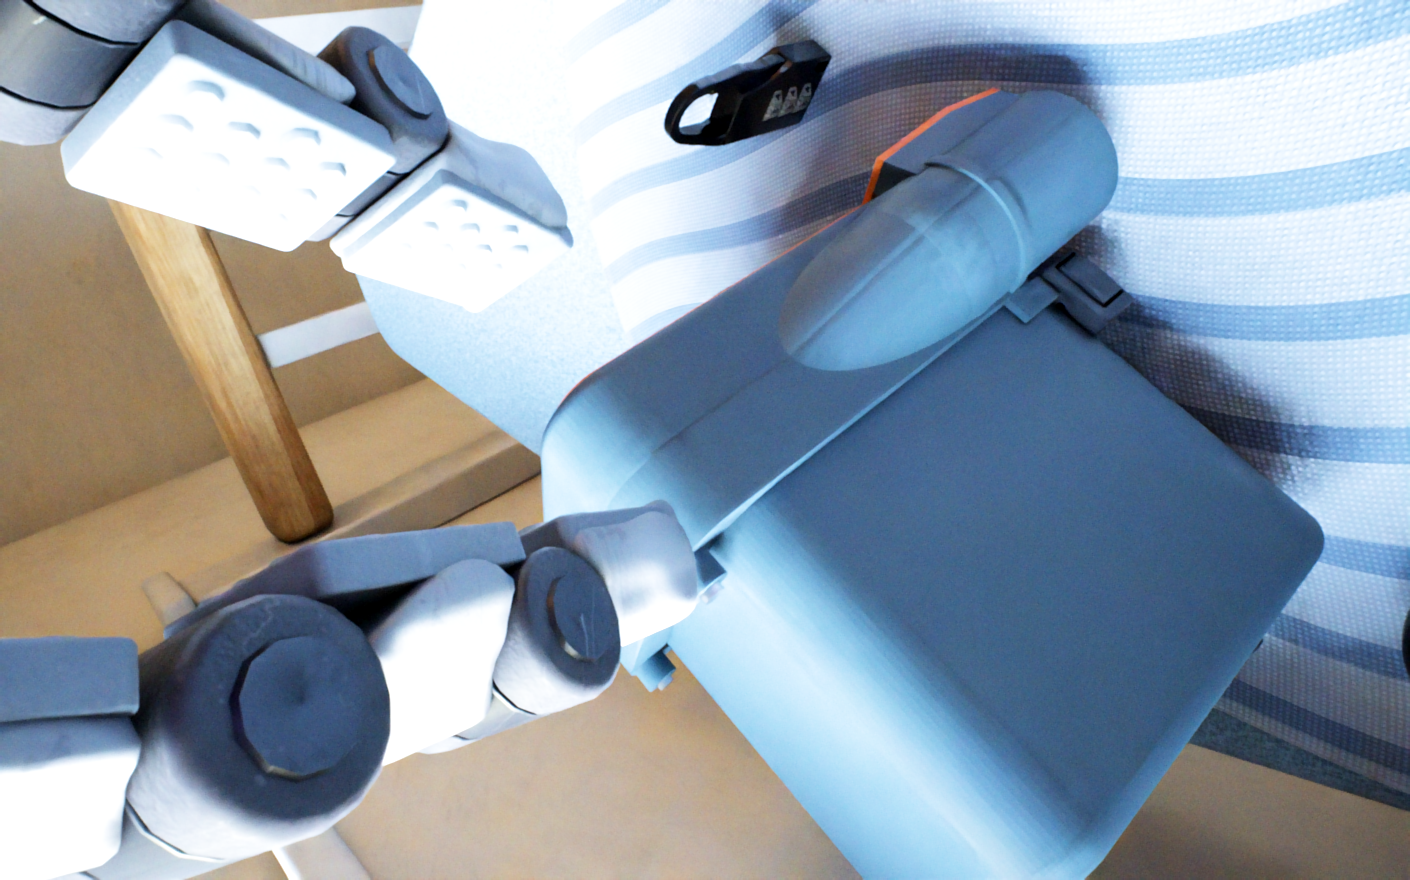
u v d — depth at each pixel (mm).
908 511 162
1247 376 198
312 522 743
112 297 1371
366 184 74
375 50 74
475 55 374
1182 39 179
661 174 316
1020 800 138
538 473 888
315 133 66
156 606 661
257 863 410
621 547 75
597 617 66
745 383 167
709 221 308
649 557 78
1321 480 195
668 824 360
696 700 438
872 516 160
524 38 343
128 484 1407
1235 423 204
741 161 284
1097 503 169
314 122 65
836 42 239
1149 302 207
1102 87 195
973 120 191
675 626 210
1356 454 188
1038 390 181
